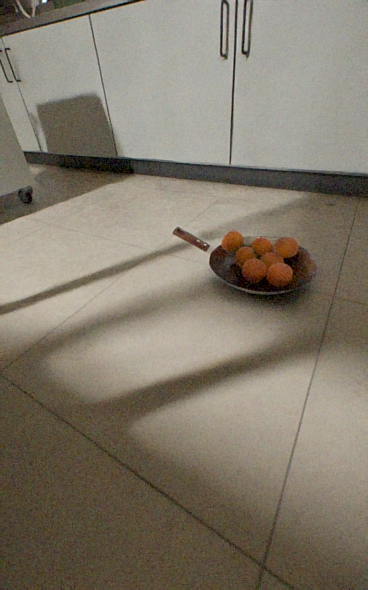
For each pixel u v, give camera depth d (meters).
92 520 0.387
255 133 1.280
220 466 0.429
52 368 0.603
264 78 1.145
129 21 1.289
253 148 1.321
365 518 0.368
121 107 1.561
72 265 0.949
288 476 0.412
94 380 0.571
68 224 1.239
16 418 0.516
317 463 0.423
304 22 0.992
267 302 0.726
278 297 0.738
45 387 0.566
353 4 0.910
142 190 1.554
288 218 1.126
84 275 0.893
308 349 0.595
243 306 0.720
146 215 1.258
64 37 1.501
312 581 0.326
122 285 0.833
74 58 1.541
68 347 0.649
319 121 1.131
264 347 0.608
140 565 0.347
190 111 1.376
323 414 0.482
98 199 1.484
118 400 0.531
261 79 1.153
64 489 0.419
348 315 0.667
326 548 0.348
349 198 1.248
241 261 0.811
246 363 0.578
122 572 0.343
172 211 1.274
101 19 1.348
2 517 0.397
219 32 1.136
